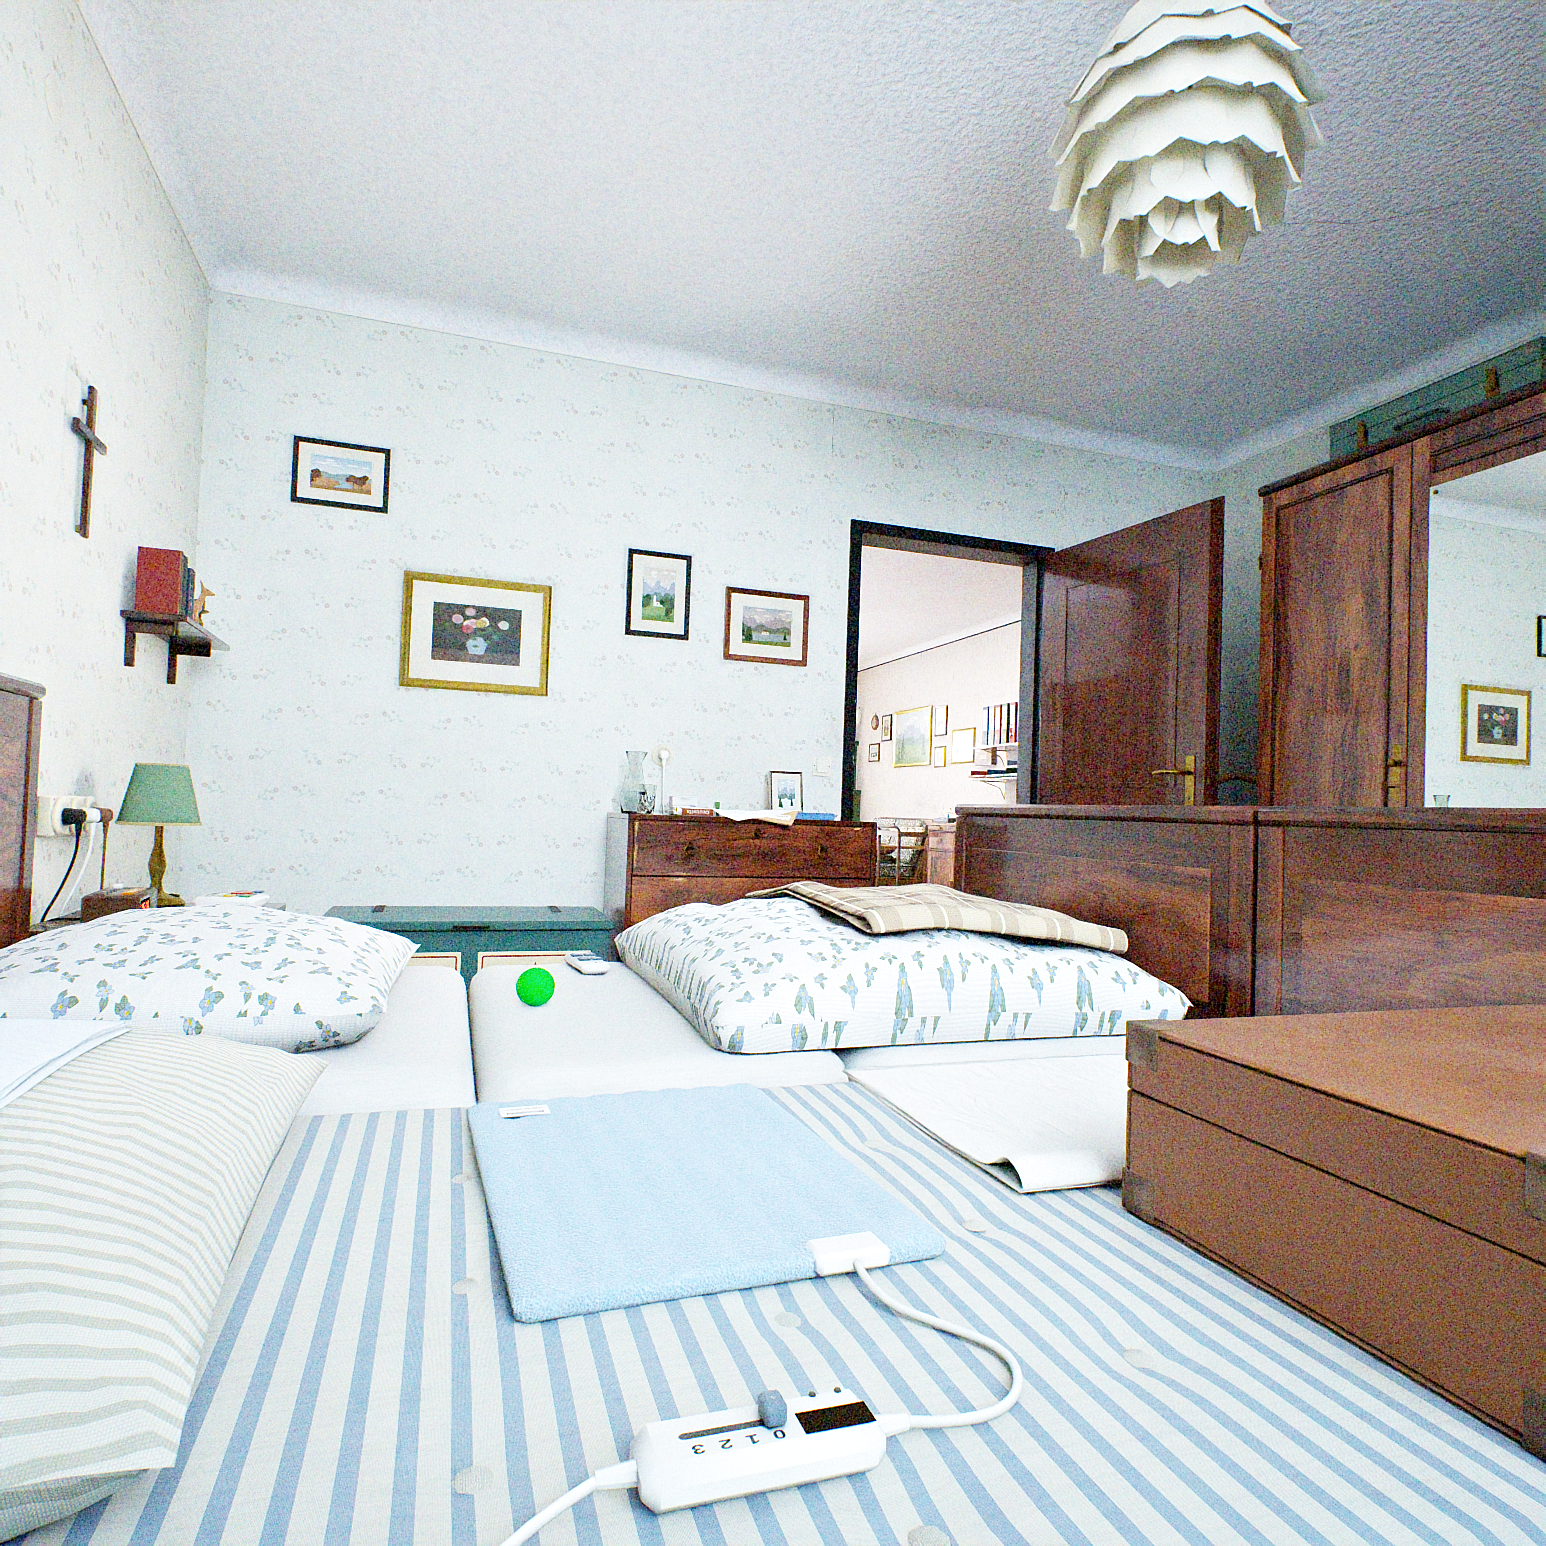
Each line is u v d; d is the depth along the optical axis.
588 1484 0.468
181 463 2.913
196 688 3.113
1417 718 2.769
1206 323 3.280
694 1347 0.615
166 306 2.703
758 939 1.561
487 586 3.397
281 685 3.193
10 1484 0.390
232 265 3.125
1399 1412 0.571
